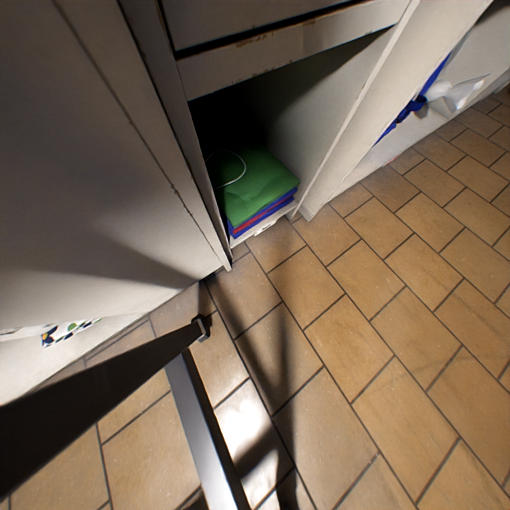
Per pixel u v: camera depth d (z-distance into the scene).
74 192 0.080
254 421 0.345
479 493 0.307
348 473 0.316
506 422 0.345
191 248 0.205
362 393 0.363
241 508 0.170
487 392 0.365
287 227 0.523
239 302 0.436
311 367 0.381
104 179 0.083
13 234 0.079
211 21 0.082
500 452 0.328
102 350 0.393
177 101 0.099
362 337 0.405
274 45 0.107
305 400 0.358
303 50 0.121
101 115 0.064
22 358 0.282
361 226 0.525
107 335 0.296
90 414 0.091
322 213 0.544
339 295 0.443
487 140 0.685
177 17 0.075
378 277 0.462
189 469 0.318
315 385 0.368
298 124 0.311
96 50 0.052
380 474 0.316
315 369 0.380
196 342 0.400
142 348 0.153
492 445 0.332
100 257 0.125
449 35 0.160
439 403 0.357
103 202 0.092
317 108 0.263
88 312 0.180
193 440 0.183
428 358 0.389
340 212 0.545
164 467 0.319
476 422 0.345
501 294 0.446
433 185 0.591
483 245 0.501
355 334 0.408
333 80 0.223
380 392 0.364
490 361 0.387
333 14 0.114
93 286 0.148
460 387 0.368
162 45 0.078
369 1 0.122
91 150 0.071
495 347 0.398
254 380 0.371
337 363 0.384
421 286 0.453
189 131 0.118
